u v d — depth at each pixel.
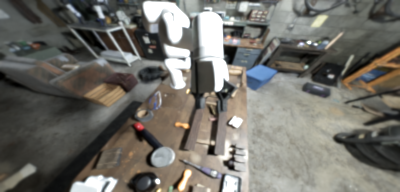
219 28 0.272
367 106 1.931
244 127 0.729
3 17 2.149
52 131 1.467
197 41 0.270
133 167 0.548
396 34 1.988
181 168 0.552
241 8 2.090
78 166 1.198
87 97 1.634
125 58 2.469
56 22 2.769
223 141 0.611
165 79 1.070
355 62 2.518
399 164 1.077
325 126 1.675
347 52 2.378
